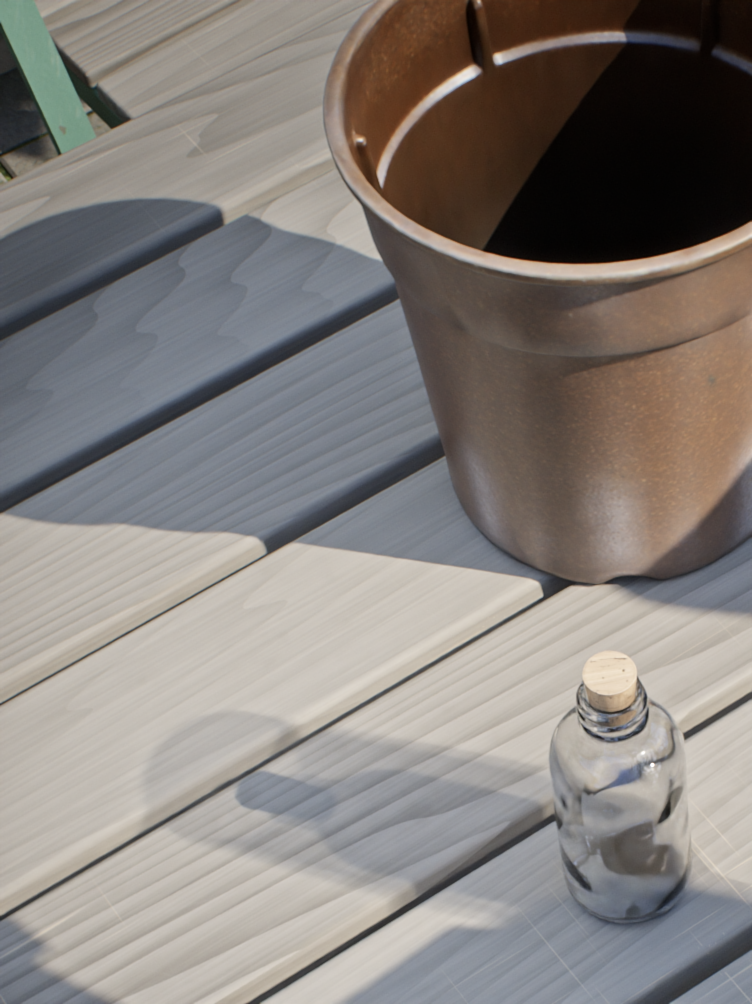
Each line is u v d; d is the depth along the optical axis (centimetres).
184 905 80.1
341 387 92.2
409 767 82.5
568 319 74.2
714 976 77.4
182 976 78.6
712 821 80.5
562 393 77.6
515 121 85.3
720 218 87.6
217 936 79.3
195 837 81.5
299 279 95.5
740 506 84.6
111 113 144.2
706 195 87.3
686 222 88.6
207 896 80.2
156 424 92.7
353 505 90.2
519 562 87.0
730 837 80.2
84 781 83.0
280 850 81.0
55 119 142.2
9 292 96.1
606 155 87.1
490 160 85.8
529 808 81.4
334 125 76.3
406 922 79.2
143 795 82.6
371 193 74.5
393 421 91.1
